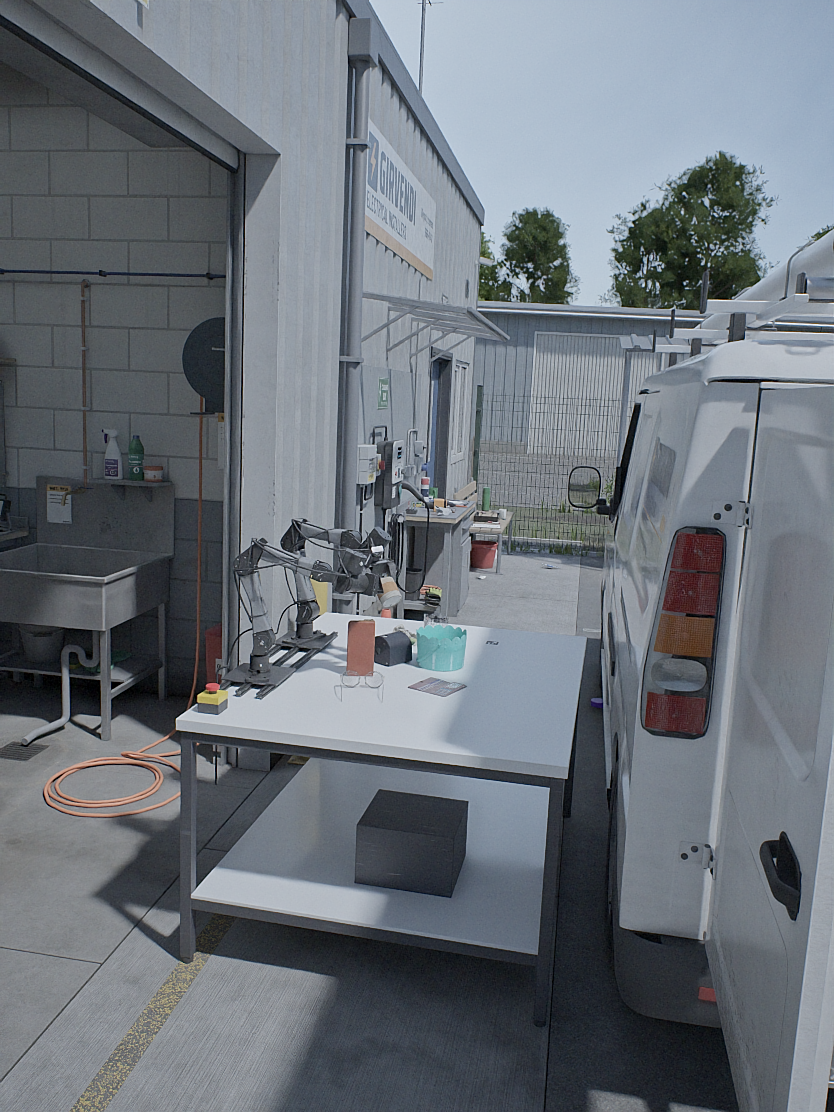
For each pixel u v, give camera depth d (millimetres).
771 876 1404
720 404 2002
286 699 2911
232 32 3267
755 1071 1584
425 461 7823
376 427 5754
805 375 1946
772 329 3292
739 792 1878
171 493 5046
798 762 1453
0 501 5098
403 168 6129
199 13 2999
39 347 5077
